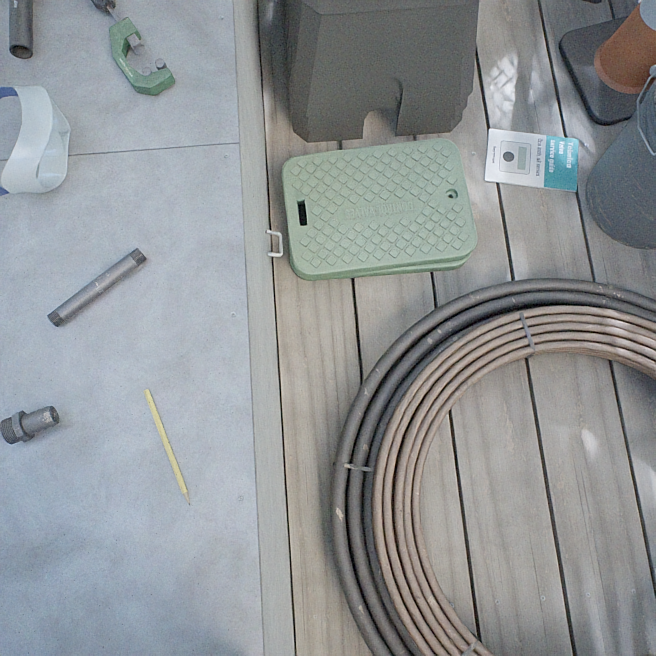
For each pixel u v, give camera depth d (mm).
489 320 1240
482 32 1520
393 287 1356
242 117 939
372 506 1107
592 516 1229
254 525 737
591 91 1449
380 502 1103
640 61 1366
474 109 1467
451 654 1041
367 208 1318
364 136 1452
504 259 1370
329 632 1181
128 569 726
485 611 1188
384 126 1458
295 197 1328
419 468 1119
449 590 1198
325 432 1277
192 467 755
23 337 799
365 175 1340
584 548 1214
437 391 1152
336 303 1348
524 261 1367
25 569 727
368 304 1347
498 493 1243
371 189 1328
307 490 1248
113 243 831
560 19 1528
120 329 800
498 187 1423
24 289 816
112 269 798
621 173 1224
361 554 1132
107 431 767
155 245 829
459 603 1192
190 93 888
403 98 1314
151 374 785
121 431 767
